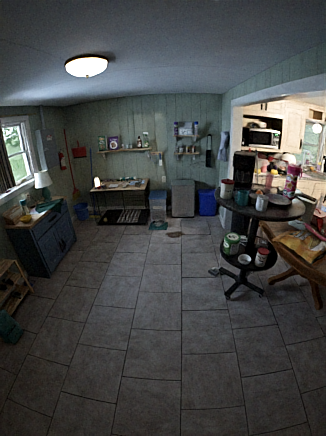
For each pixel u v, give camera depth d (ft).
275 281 6.334
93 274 7.393
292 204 4.455
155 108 9.434
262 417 2.812
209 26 2.041
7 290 5.118
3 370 3.515
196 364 4.271
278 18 1.481
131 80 5.688
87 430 2.671
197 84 6.732
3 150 5.210
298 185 8.984
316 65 2.096
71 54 2.687
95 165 11.167
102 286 6.833
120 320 5.559
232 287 6.199
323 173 9.995
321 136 9.490
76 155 10.689
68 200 10.832
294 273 6.124
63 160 9.571
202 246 8.885
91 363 4.244
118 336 5.055
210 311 5.776
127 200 12.163
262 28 1.852
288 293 6.048
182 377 3.976
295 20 1.409
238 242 5.489
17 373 3.565
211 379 3.870
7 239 6.099
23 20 1.205
